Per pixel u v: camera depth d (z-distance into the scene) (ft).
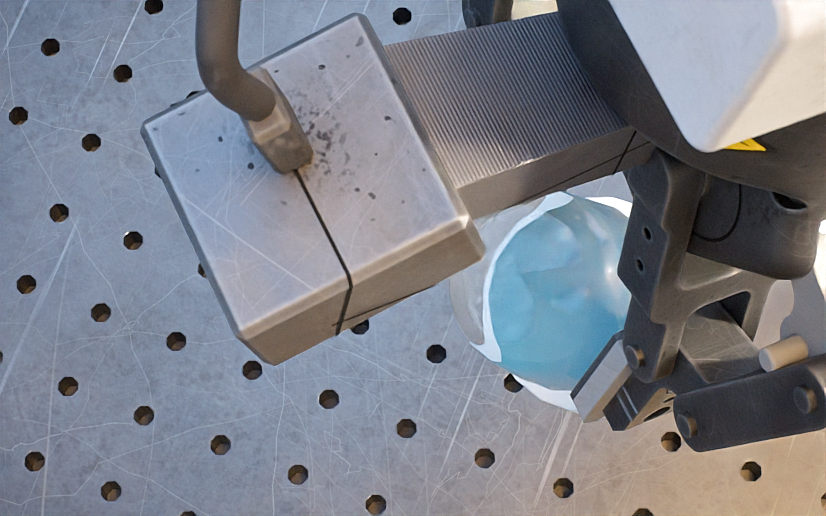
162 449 2.242
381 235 1.176
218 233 1.191
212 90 1.090
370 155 1.188
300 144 1.165
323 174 1.190
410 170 1.182
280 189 1.192
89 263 2.300
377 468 2.231
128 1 2.383
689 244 1.365
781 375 1.306
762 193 1.266
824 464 2.222
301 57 1.209
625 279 1.411
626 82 1.192
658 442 2.232
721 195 1.309
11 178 2.329
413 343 2.267
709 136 0.937
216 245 1.190
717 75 0.914
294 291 1.176
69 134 2.341
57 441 2.247
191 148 1.206
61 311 2.286
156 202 2.317
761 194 1.267
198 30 1.056
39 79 2.360
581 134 1.228
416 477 2.228
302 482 2.269
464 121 1.207
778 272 1.288
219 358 2.268
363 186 1.184
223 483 2.230
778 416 1.325
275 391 2.256
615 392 1.554
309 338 1.224
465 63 1.225
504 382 2.272
